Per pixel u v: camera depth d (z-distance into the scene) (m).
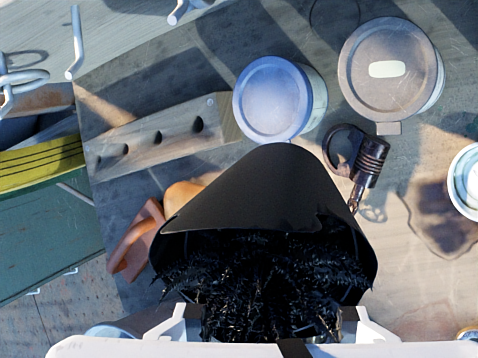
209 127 0.586
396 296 0.658
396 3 0.550
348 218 0.242
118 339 0.171
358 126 0.602
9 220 1.243
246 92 0.525
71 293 1.934
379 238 0.639
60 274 1.467
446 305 0.648
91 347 0.161
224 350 0.179
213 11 0.589
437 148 0.592
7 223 1.234
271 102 0.523
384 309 0.667
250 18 0.586
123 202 0.706
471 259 0.623
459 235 0.617
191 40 0.609
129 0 0.430
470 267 0.627
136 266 0.684
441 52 0.558
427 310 0.655
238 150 0.642
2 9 0.329
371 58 0.460
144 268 0.732
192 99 0.580
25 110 0.604
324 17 0.570
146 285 0.741
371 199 0.626
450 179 0.576
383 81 0.465
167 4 0.493
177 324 0.204
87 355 0.156
